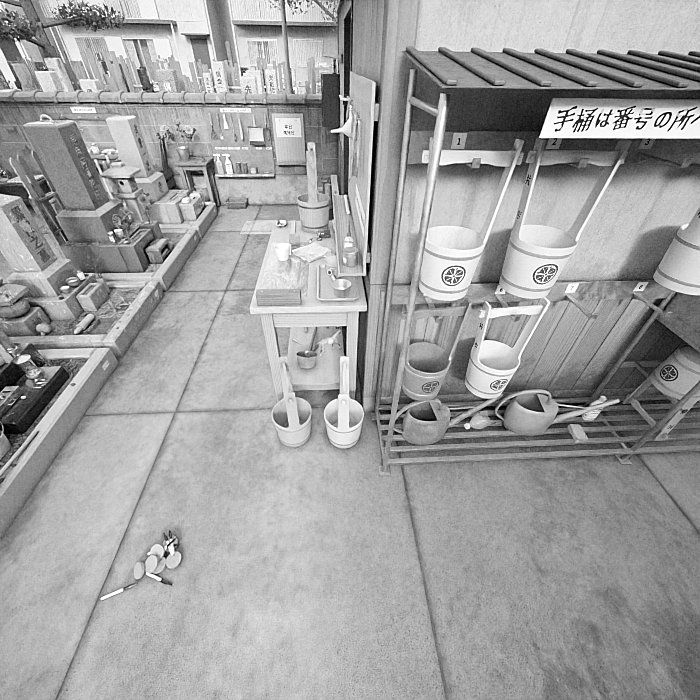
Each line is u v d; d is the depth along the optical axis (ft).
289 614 4.580
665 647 4.362
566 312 5.750
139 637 4.382
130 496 5.782
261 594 4.747
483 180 4.274
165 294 10.690
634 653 4.315
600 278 5.342
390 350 6.104
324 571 4.968
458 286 4.144
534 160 3.552
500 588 4.831
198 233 13.820
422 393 5.441
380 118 3.772
